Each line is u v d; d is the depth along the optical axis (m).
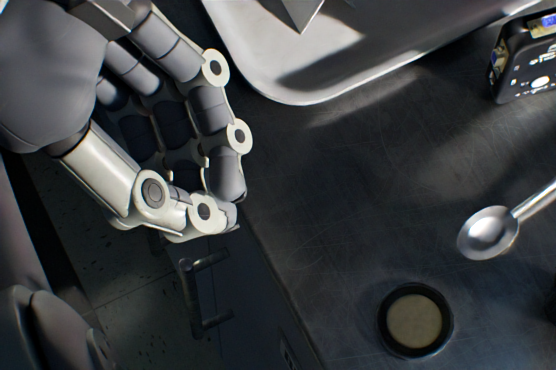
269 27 1.055
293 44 1.051
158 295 1.976
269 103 1.039
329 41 1.052
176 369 1.942
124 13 0.751
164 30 0.805
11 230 0.456
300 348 1.050
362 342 0.981
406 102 1.040
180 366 1.943
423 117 1.037
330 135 1.031
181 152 0.848
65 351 0.394
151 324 1.962
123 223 0.811
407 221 1.010
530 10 1.067
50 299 0.419
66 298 1.973
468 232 1.000
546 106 1.041
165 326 1.962
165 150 0.872
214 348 1.952
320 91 1.019
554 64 0.993
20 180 2.030
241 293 1.250
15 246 0.451
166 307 1.970
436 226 1.009
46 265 1.988
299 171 1.022
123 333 1.957
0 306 0.405
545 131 1.034
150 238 1.373
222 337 1.628
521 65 0.976
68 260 1.991
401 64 1.028
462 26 1.038
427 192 1.018
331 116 1.036
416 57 1.030
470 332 0.984
